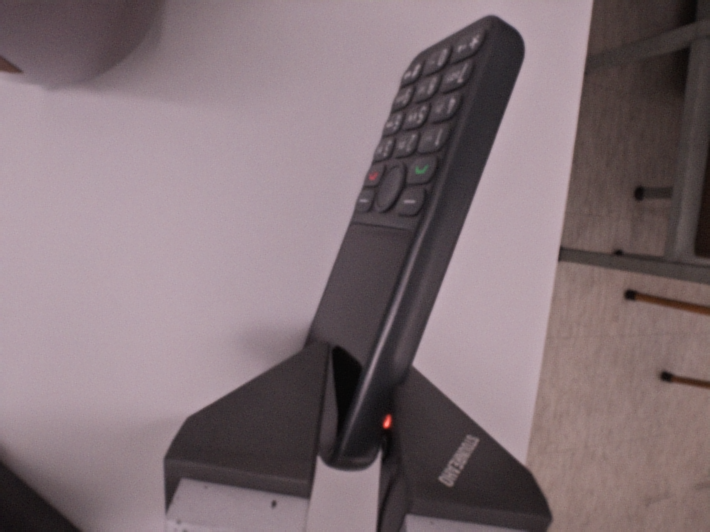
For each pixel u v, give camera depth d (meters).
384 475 0.111
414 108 0.144
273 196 0.155
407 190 0.130
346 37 0.157
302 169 0.157
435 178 0.120
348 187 0.164
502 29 0.120
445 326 0.185
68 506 0.145
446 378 0.189
